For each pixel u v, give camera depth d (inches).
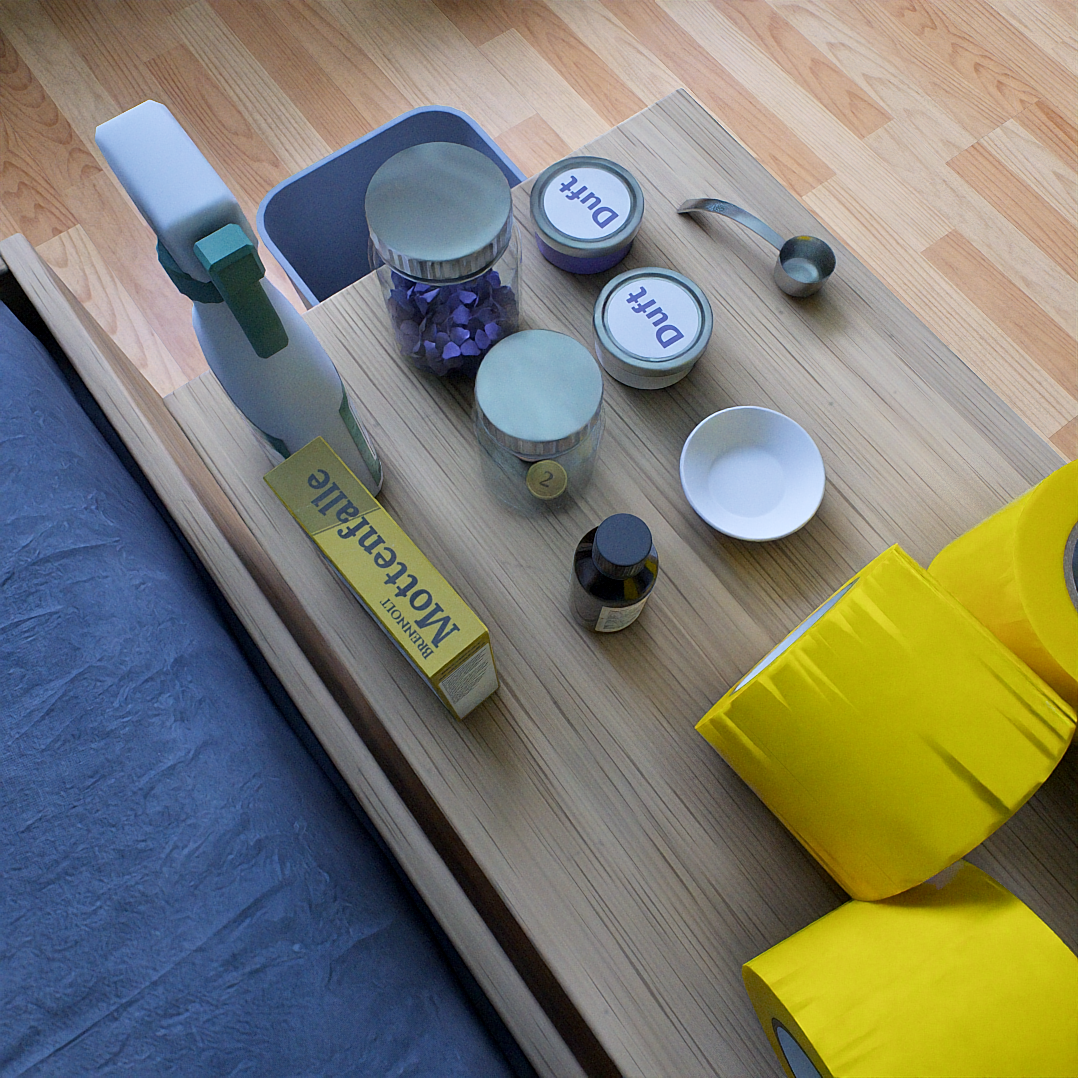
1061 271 43.34
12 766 15.40
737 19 48.55
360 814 22.27
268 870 14.95
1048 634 14.66
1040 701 13.54
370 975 14.83
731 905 16.87
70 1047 13.96
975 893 13.26
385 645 18.44
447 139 33.36
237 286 11.03
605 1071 22.27
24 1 48.33
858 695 13.24
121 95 46.25
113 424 23.12
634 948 16.60
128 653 16.10
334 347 20.78
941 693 13.12
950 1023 11.92
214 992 14.21
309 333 15.07
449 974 18.83
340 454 16.88
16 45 47.29
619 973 16.45
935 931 12.94
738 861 17.13
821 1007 12.55
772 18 48.60
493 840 17.20
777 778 14.22
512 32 48.03
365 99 46.36
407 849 19.72
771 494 19.34
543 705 18.07
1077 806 17.55
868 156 45.54
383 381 20.50
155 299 42.17
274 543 19.16
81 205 43.92
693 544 19.27
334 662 27.69
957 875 13.74
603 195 20.92
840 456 20.01
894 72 47.43
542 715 18.01
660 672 18.33
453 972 19.43
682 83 46.99
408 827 19.87
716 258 21.74
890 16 48.76
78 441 19.18
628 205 20.84
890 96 46.87
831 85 47.07
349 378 20.51
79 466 18.31
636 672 18.32
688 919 16.77
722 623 18.69
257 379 14.51
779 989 13.11
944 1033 11.86
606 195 20.93
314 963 14.46
